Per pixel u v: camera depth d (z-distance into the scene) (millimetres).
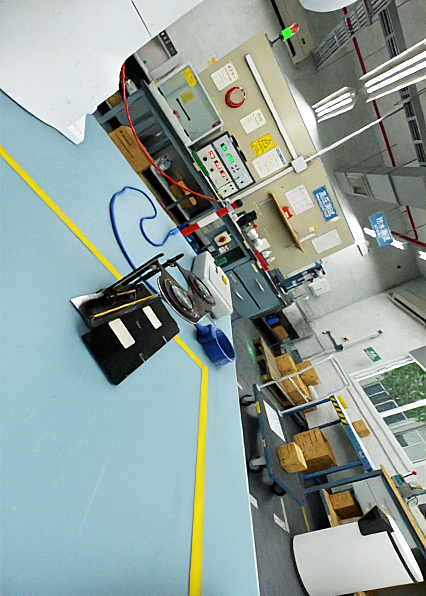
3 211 183
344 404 3826
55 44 252
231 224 2546
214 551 186
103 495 140
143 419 193
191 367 299
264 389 3591
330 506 2637
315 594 1811
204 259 513
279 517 2074
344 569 1774
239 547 210
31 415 130
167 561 151
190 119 2265
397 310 5207
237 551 206
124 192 411
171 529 165
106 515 136
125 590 125
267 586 1522
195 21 3770
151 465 178
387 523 1805
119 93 3749
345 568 1774
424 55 2045
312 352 5375
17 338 144
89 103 311
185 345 314
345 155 4587
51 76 270
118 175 429
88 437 150
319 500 3131
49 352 156
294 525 2225
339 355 4992
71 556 114
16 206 196
